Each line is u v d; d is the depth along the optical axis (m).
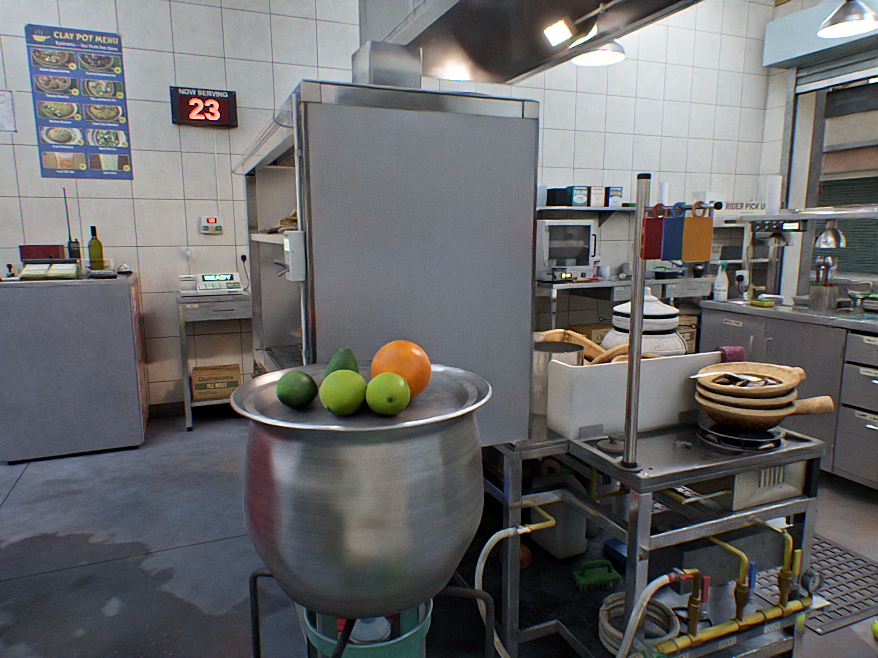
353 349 1.256
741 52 5.554
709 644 1.347
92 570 2.281
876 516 2.682
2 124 3.556
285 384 0.924
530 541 2.030
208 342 4.173
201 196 4.017
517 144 1.327
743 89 5.628
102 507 2.798
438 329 1.322
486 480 1.618
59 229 3.743
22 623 1.978
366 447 0.793
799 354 2.973
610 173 5.214
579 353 1.691
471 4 2.969
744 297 3.582
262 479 0.841
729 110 5.604
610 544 1.983
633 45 5.107
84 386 3.370
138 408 3.492
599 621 1.617
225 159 4.039
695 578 1.317
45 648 1.859
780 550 1.548
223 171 4.045
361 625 1.013
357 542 0.797
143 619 1.991
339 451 0.792
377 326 1.268
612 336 4.140
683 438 1.554
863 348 2.692
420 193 1.260
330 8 4.147
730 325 3.337
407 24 2.215
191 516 2.703
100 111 3.729
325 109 1.162
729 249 5.619
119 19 3.698
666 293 4.886
